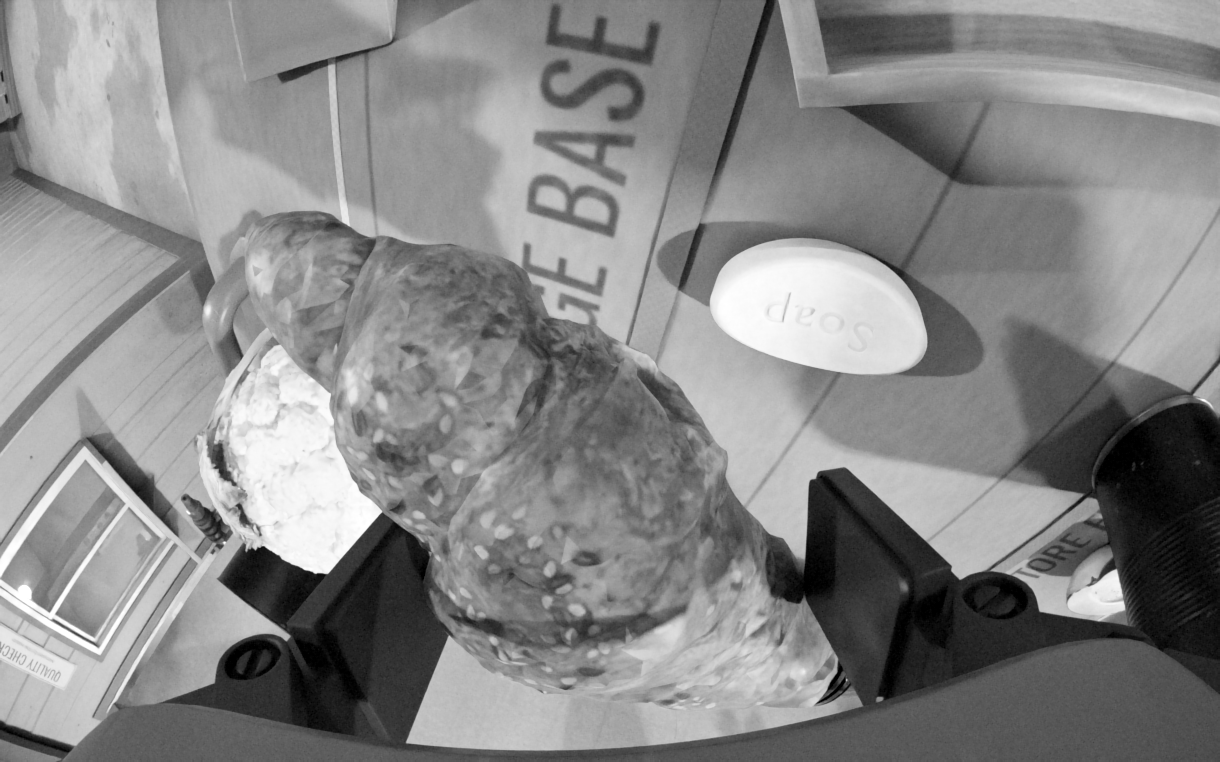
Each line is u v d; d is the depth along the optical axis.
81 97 1.289
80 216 1.689
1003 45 0.116
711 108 0.177
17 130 1.707
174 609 3.127
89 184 1.737
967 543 0.297
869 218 0.187
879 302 0.181
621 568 0.063
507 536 0.060
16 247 1.400
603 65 0.178
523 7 0.168
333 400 0.067
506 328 0.066
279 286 0.065
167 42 0.207
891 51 0.134
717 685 0.081
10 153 1.901
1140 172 0.123
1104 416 0.198
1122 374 0.179
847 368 0.207
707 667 0.076
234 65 0.213
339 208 0.268
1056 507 0.249
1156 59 0.087
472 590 0.065
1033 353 0.195
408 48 0.191
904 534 0.064
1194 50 0.075
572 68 0.182
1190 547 0.122
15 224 1.523
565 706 0.544
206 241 0.336
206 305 0.253
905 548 0.061
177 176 1.448
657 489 0.066
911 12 0.123
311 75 0.210
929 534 0.302
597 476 0.062
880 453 0.268
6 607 0.736
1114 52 0.096
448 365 0.062
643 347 0.267
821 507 0.086
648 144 0.197
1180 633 0.107
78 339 1.169
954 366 0.217
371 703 0.059
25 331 1.095
